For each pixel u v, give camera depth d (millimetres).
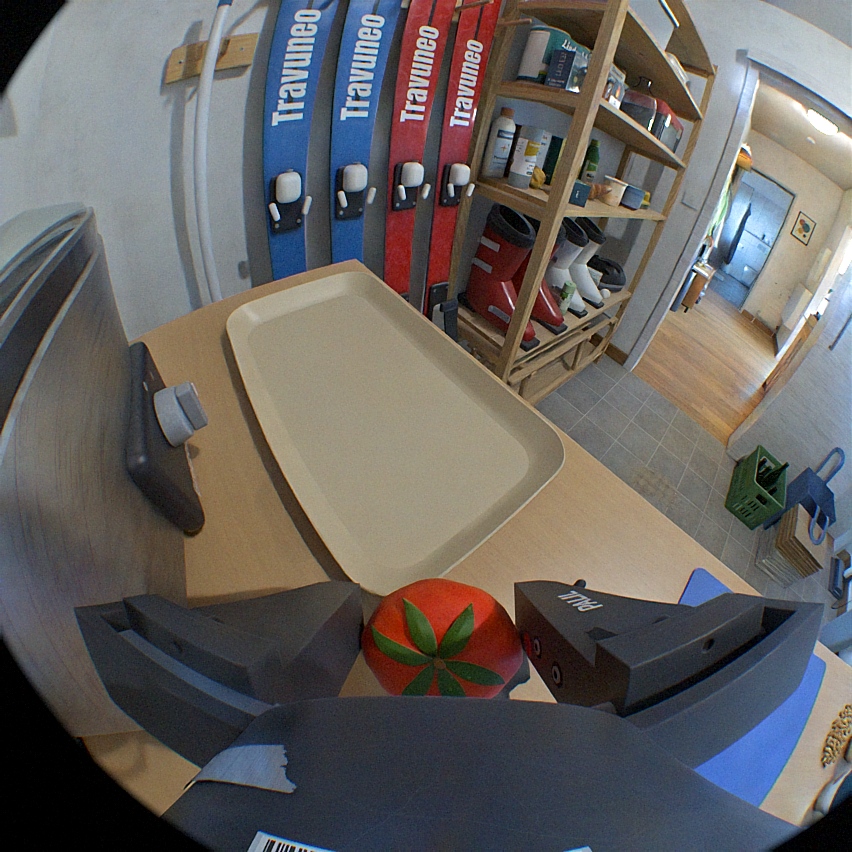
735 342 2895
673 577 178
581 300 1250
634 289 1593
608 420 1596
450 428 240
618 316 1717
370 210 697
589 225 1286
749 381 2340
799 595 848
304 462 188
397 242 721
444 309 889
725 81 850
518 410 250
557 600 83
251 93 314
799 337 1882
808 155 1942
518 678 110
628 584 173
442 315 906
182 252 400
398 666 70
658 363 2124
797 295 2760
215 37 143
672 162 1159
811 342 1101
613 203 962
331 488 181
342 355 269
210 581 109
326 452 199
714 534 1162
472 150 751
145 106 154
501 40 533
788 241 2910
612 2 325
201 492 146
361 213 596
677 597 165
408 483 199
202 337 241
